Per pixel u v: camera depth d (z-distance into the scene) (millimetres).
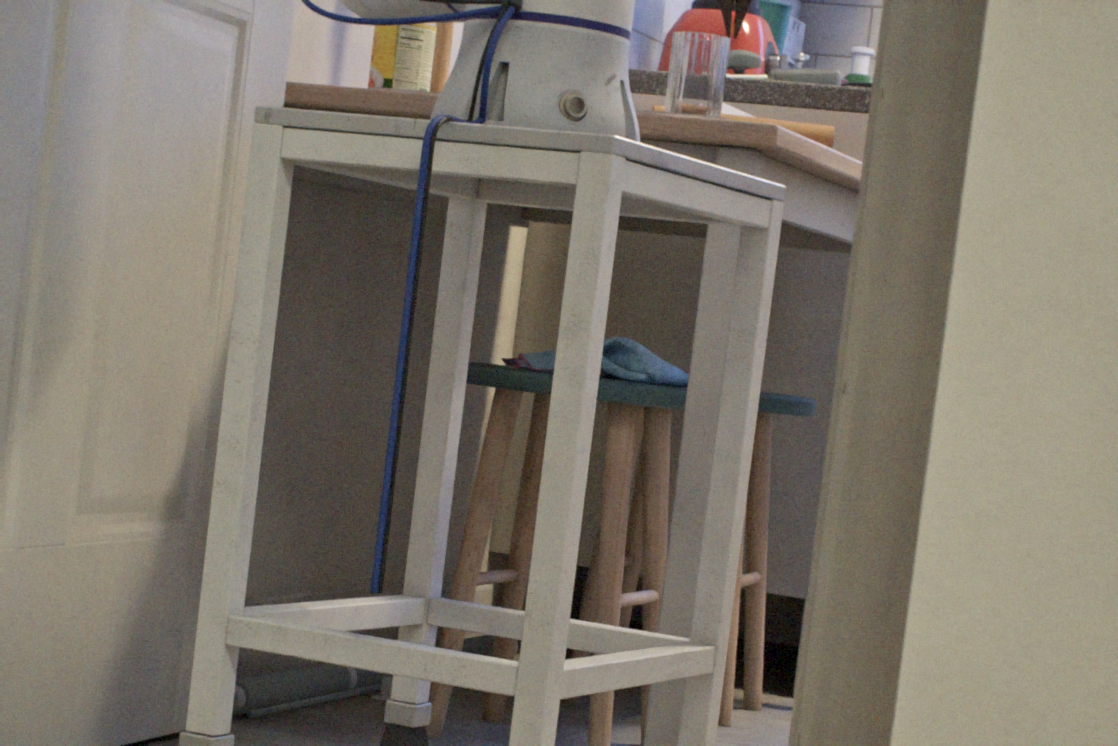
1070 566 1432
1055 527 1434
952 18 1731
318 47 3405
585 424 2353
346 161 2437
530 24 2512
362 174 2612
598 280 2336
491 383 3195
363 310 3647
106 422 2758
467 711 3516
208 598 2502
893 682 1752
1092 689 1430
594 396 2363
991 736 1449
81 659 2774
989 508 1446
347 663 2444
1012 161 1437
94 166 2656
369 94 3118
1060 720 1436
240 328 2484
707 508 2727
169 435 2902
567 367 2347
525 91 2502
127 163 2725
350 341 3621
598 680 2463
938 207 1737
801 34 5372
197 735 2505
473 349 4047
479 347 4068
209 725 2504
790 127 3384
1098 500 1426
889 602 1754
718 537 2723
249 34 2954
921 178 1740
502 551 4219
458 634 3254
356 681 3535
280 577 3516
